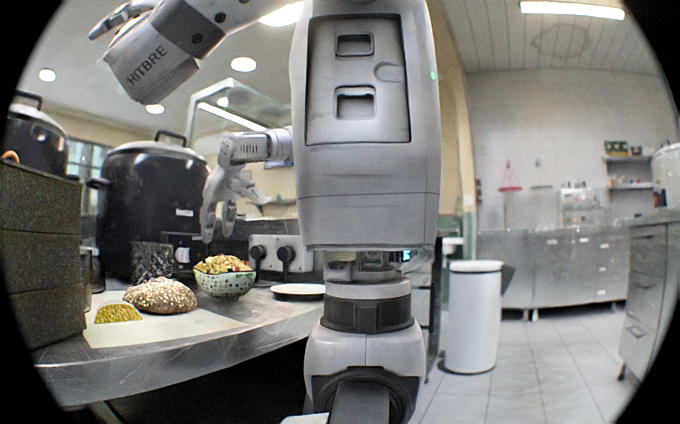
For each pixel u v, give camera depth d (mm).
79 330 206
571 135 2952
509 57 3065
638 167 2458
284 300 545
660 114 2224
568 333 1971
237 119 1262
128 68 166
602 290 2191
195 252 651
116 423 309
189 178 663
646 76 2307
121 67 165
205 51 194
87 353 176
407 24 236
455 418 1146
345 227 254
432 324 1067
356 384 239
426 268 1320
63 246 201
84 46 2260
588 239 2336
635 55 2072
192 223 669
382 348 246
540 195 3114
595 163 2785
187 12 160
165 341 261
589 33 2121
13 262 125
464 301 1717
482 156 3470
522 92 3265
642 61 2101
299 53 254
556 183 3027
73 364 148
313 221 256
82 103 3619
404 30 236
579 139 2899
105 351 194
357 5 241
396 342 248
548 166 3086
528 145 3214
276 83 4059
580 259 2358
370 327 266
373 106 246
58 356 146
